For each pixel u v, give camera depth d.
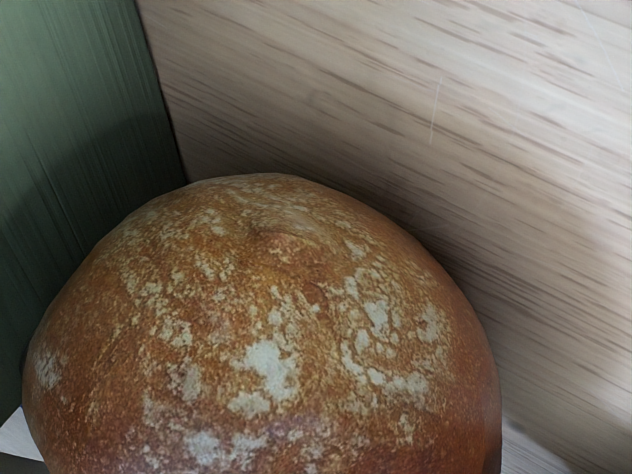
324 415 0.144
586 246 0.172
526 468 0.254
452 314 0.171
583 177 0.160
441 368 0.160
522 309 0.199
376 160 0.190
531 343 0.207
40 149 0.187
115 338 0.148
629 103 0.143
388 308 0.159
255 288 0.151
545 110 0.153
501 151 0.167
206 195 0.171
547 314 0.195
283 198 0.173
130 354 0.146
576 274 0.180
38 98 0.181
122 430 0.143
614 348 0.191
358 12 0.161
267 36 0.180
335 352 0.150
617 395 0.203
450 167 0.178
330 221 0.168
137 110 0.210
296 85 0.187
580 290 0.183
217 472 0.142
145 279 0.153
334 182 0.204
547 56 0.145
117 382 0.145
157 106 0.216
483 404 0.168
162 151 0.225
